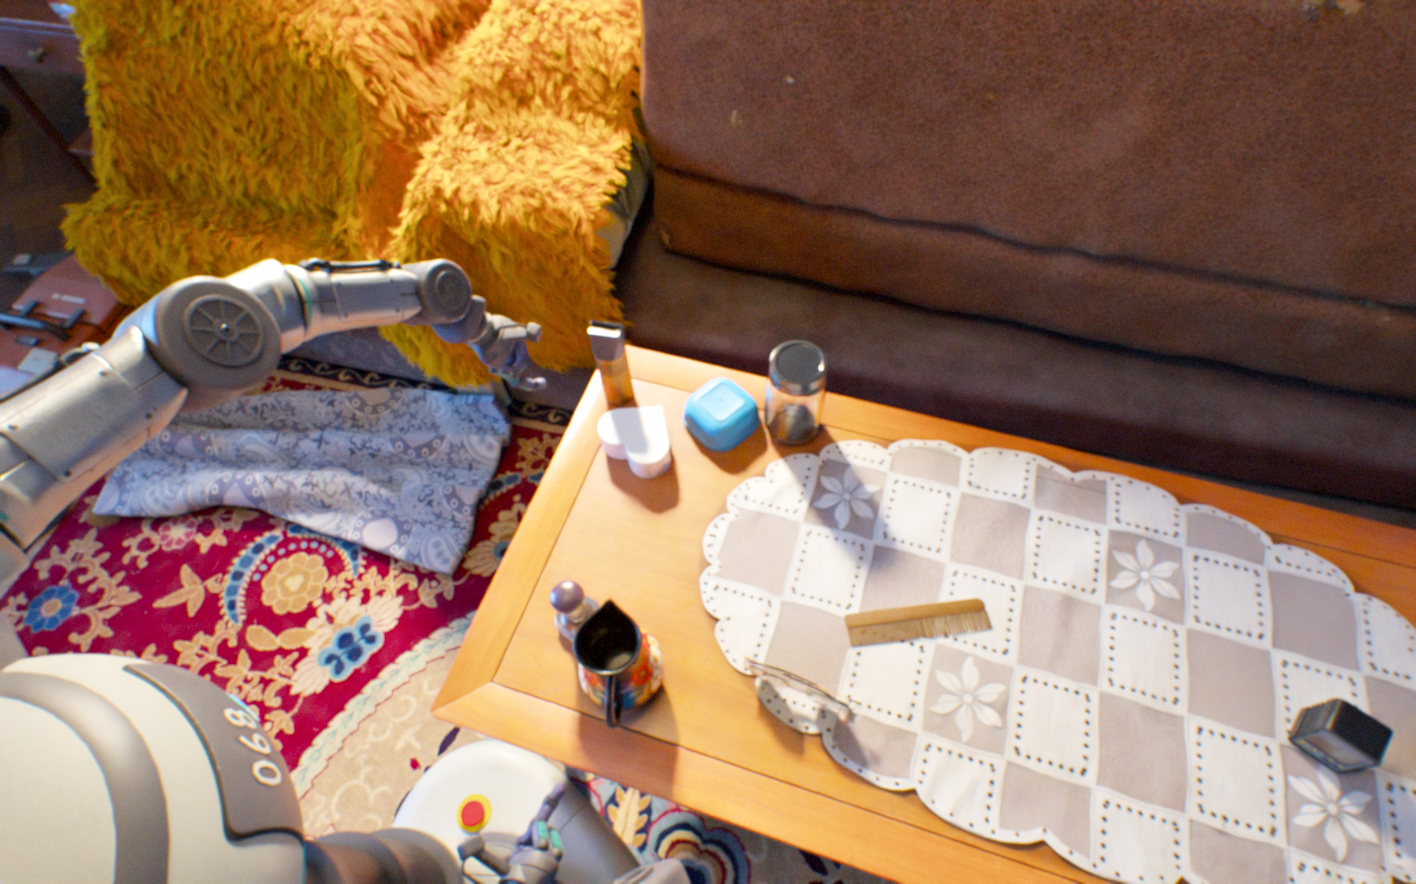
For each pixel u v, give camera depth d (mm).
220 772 328
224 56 1310
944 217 1110
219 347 511
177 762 320
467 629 1444
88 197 2182
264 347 538
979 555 953
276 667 1419
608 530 991
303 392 1674
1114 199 1012
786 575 944
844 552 957
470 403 1631
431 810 1041
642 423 1026
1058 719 842
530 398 1654
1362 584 914
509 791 1050
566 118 1198
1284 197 943
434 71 1360
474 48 1231
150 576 1529
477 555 1526
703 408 1033
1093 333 1216
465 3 1403
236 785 330
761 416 1078
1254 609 898
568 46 1184
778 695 869
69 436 442
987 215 1085
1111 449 1282
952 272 1195
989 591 924
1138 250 1055
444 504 1519
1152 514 969
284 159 1377
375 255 1347
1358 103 854
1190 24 856
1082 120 953
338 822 1274
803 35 988
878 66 985
